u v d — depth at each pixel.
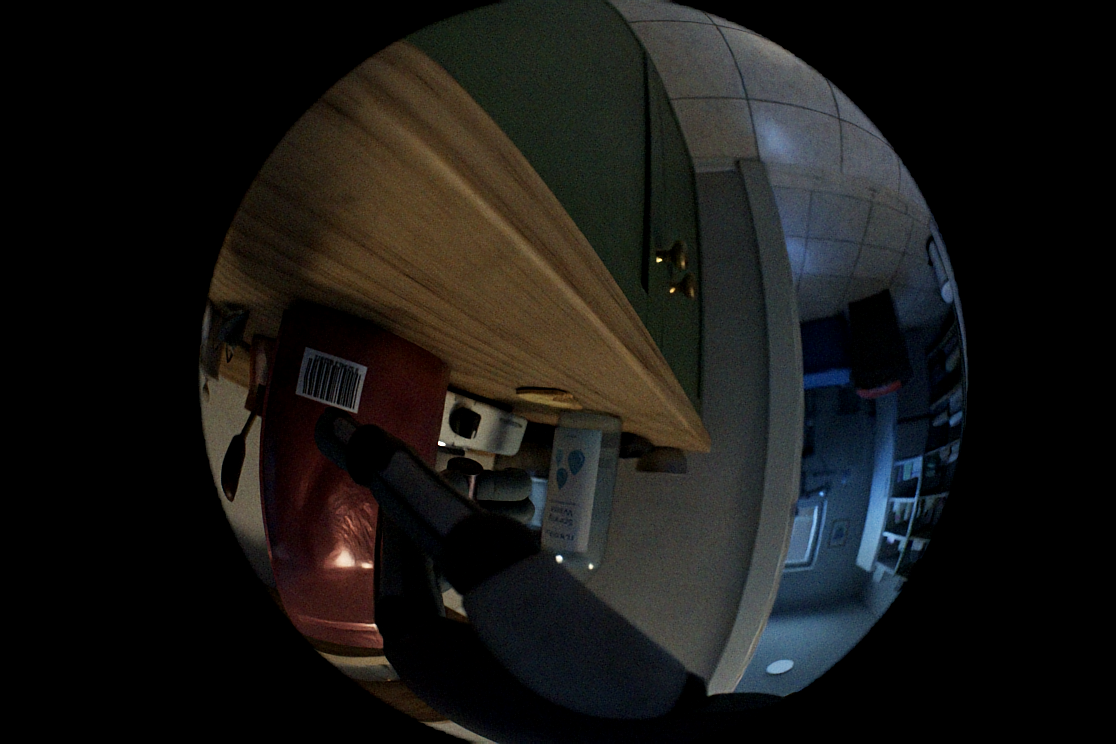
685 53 0.519
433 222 0.084
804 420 3.527
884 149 0.440
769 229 0.798
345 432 0.085
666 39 0.478
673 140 0.601
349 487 0.151
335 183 0.061
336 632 0.127
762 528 0.631
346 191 0.066
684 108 0.743
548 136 0.145
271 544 0.104
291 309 0.139
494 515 0.070
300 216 0.071
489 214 0.082
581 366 0.205
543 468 0.499
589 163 0.207
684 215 0.609
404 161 0.059
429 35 0.054
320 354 0.143
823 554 2.920
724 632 0.584
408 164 0.061
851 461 3.115
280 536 0.109
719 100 0.671
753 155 0.851
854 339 1.454
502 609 0.051
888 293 1.229
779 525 0.616
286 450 0.124
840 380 1.834
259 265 0.096
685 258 0.325
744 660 0.518
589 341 0.164
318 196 0.064
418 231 0.088
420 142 0.056
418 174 0.065
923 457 1.431
